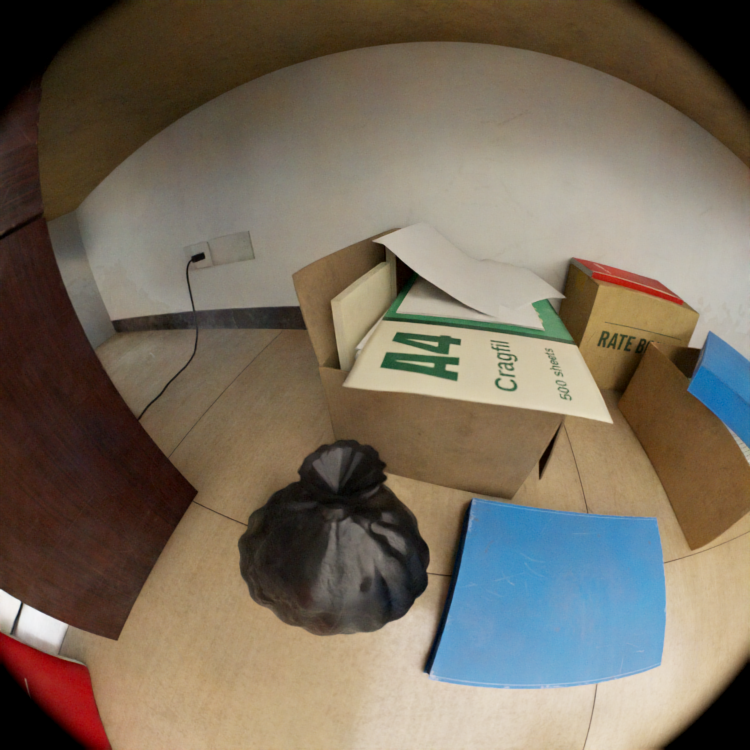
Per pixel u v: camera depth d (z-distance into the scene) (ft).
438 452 1.149
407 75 1.154
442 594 0.901
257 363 2.388
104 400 0.567
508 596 0.724
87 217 2.320
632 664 0.317
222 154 1.759
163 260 2.659
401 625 0.812
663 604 0.445
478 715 0.448
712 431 0.684
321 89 1.314
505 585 0.760
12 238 0.177
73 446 0.454
